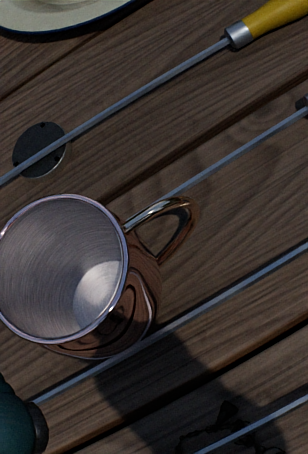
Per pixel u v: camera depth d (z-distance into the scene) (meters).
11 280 0.393
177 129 0.469
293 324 0.398
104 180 0.477
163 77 0.471
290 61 0.455
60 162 0.488
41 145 0.498
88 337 0.343
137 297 0.353
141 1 0.534
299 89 0.445
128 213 0.460
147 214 0.356
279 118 0.443
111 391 0.417
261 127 0.445
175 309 0.421
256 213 0.424
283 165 0.429
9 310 0.378
